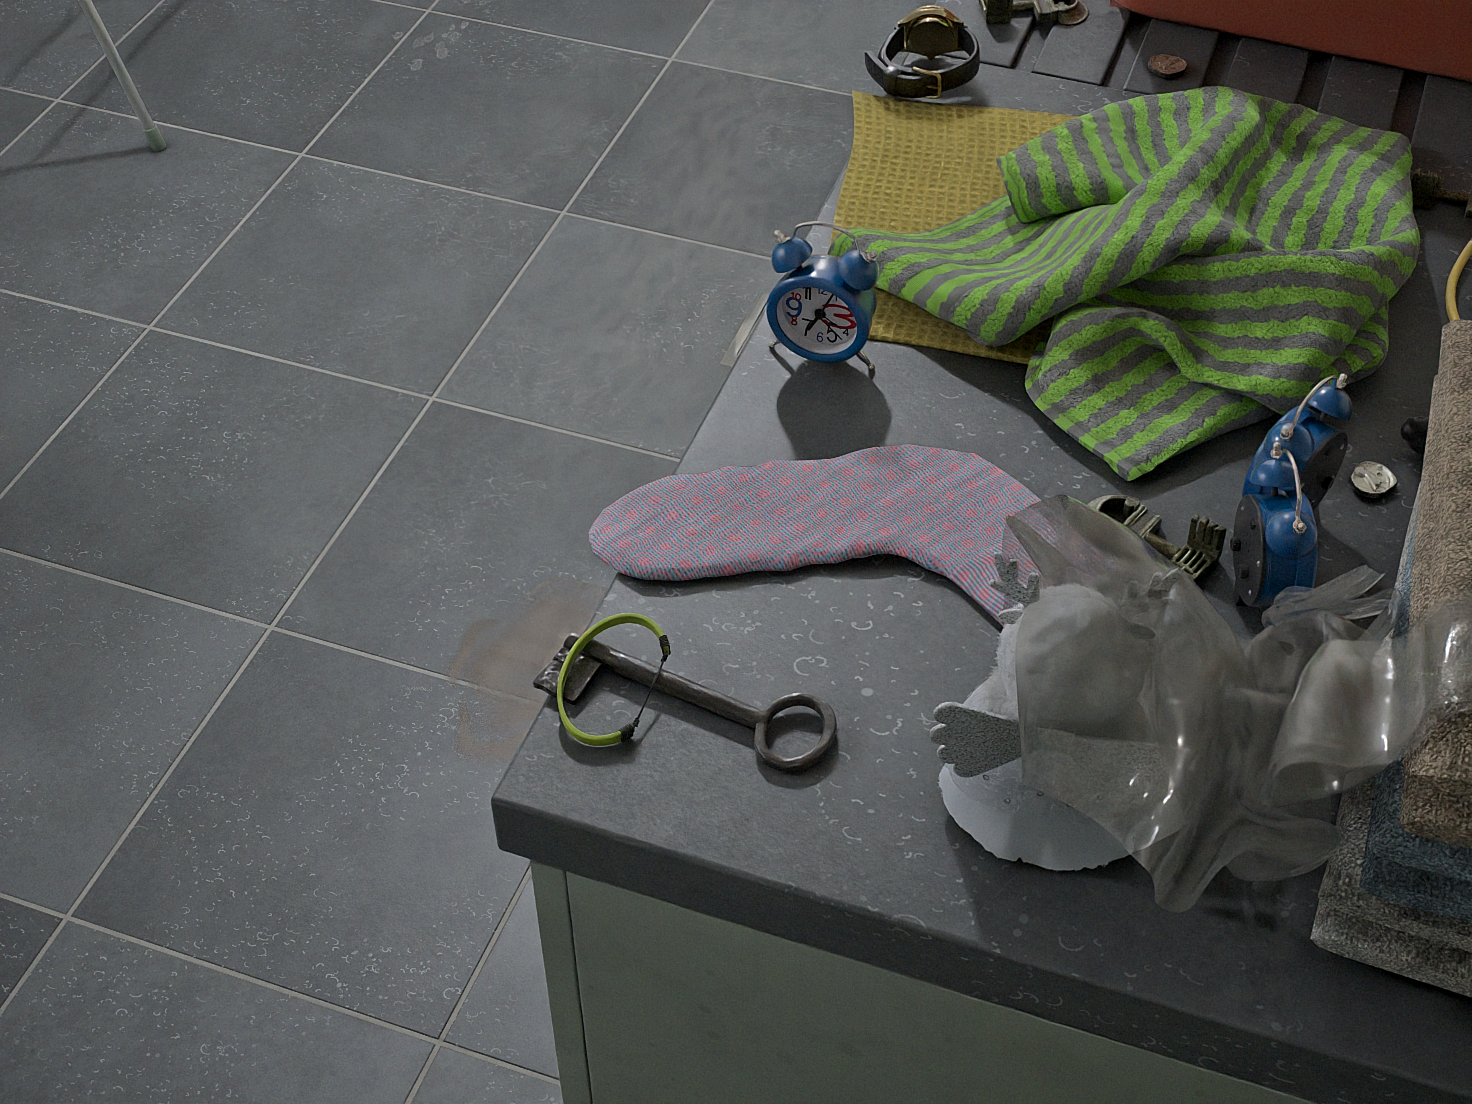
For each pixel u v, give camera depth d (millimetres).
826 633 976
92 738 2109
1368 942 830
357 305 2599
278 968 1914
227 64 2990
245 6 3102
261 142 2851
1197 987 838
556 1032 1046
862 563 1008
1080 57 1323
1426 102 1285
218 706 2138
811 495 1030
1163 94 1228
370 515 2334
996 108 1281
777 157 2819
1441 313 1140
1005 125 1268
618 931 948
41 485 2372
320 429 2436
